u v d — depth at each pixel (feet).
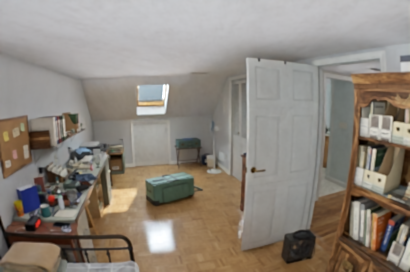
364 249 4.011
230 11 3.824
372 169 4.084
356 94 4.302
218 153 19.270
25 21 3.043
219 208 11.608
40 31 3.755
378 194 3.788
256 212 7.709
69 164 9.625
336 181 13.764
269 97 7.180
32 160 6.703
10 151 5.153
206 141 20.503
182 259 7.501
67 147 10.972
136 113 18.141
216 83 16.755
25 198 5.161
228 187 14.511
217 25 4.697
